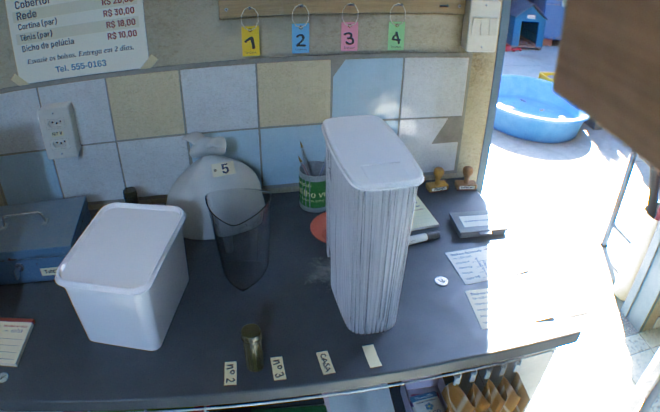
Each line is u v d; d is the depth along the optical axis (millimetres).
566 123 3325
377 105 1132
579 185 2997
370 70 1084
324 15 1008
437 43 1082
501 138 3536
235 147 1125
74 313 850
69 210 982
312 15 1004
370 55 1066
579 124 3472
